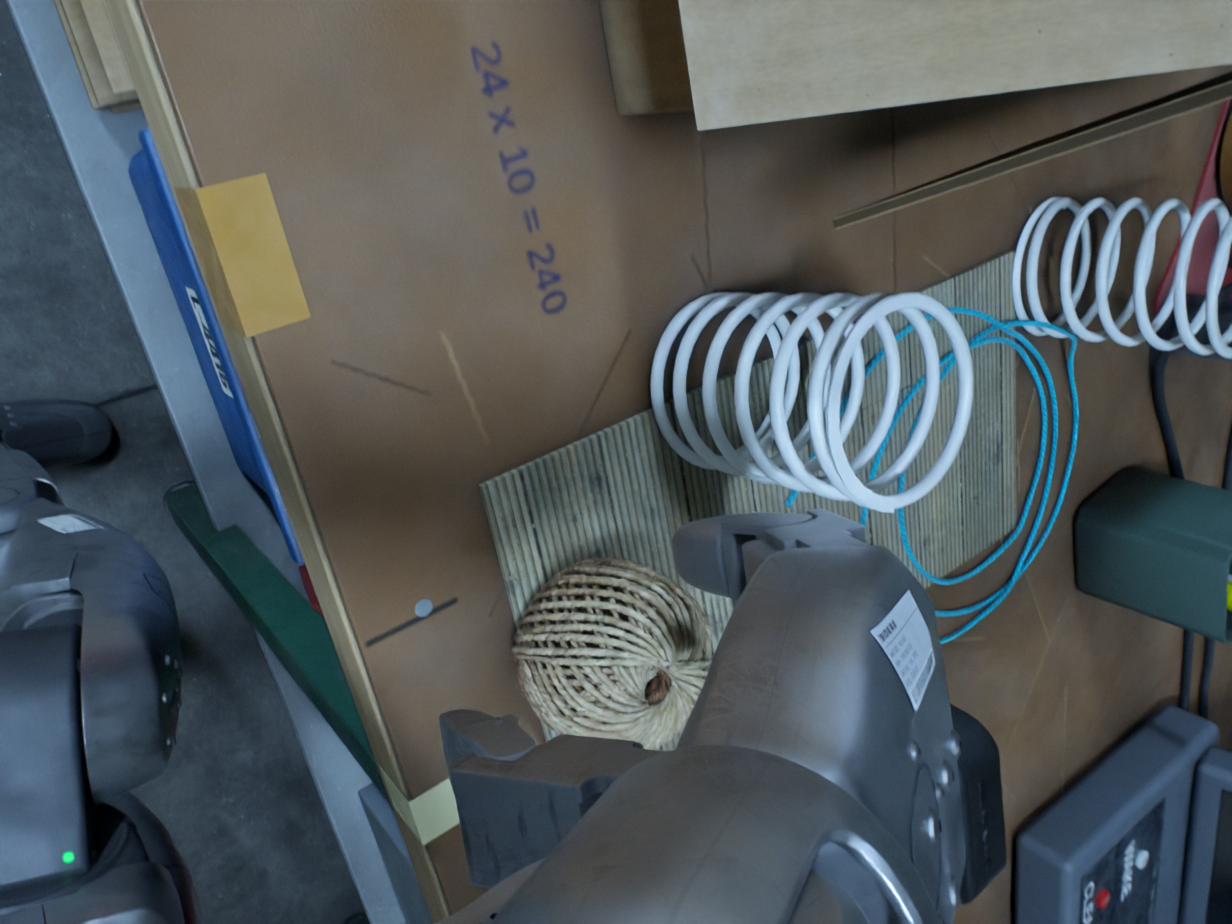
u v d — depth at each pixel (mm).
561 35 351
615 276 391
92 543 629
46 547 621
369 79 316
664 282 406
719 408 437
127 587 546
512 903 120
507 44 340
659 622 364
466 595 386
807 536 238
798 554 210
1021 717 683
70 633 487
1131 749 767
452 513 374
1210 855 777
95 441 1059
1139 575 629
